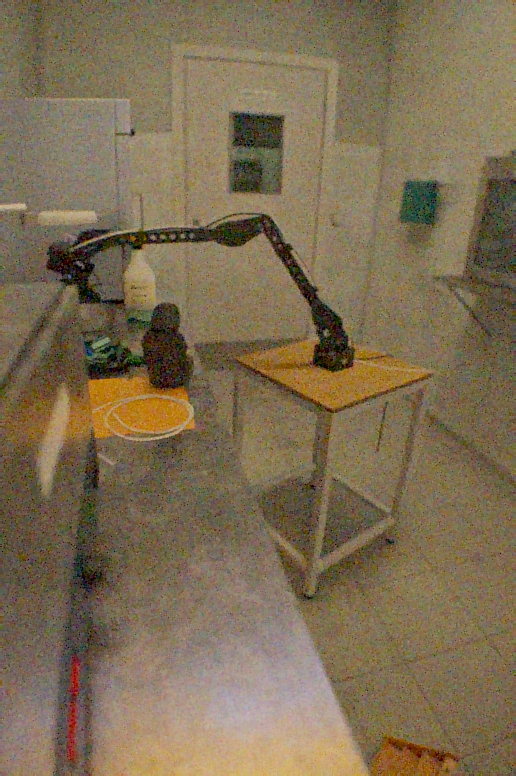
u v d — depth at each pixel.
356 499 1.915
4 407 0.205
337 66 2.641
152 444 0.654
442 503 1.894
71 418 0.373
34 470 0.237
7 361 0.239
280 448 2.281
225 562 0.449
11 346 0.260
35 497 0.234
